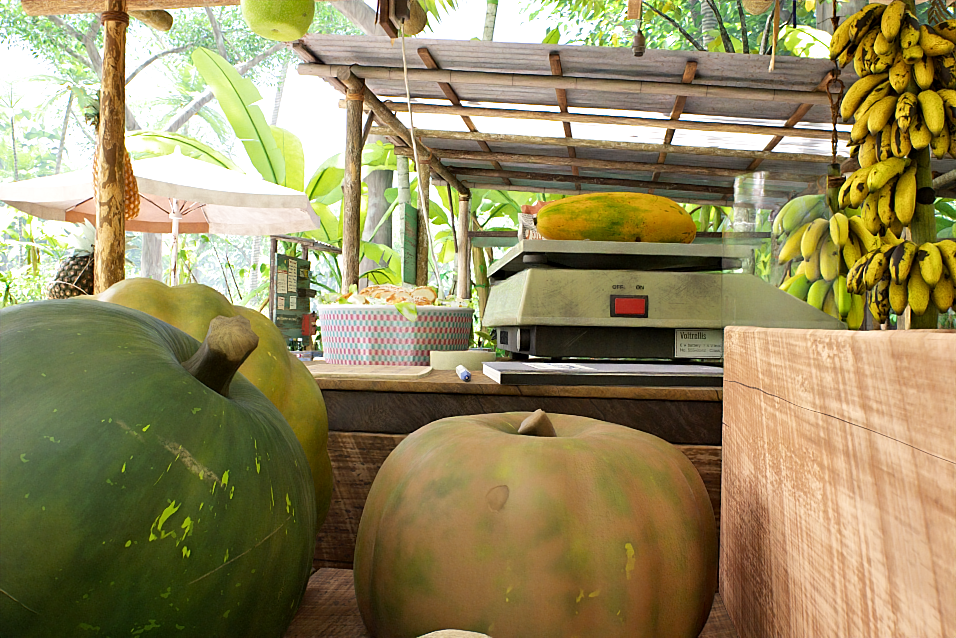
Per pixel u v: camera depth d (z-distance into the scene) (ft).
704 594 1.371
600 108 14.568
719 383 2.120
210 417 0.976
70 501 0.842
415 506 1.321
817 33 22.700
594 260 3.573
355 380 2.155
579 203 3.394
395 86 14.595
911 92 3.811
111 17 7.570
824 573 1.038
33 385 0.896
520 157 18.651
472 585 1.252
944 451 0.674
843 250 6.671
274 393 1.536
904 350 0.773
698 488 1.456
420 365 3.011
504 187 22.806
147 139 25.336
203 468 0.932
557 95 13.724
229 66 24.533
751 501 1.575
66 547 0.837
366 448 2.140
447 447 1.390
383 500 1.428
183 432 0.934
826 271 6.684
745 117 14.195
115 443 0.879
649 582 1.265
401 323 2.968
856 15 3.767
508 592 1.229
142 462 0.885
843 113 3.993
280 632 1.047
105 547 0.852
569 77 12.531
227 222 22.154
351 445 2.146
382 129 17.087
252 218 21.549
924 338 0.723
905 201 3.657
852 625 0.914
